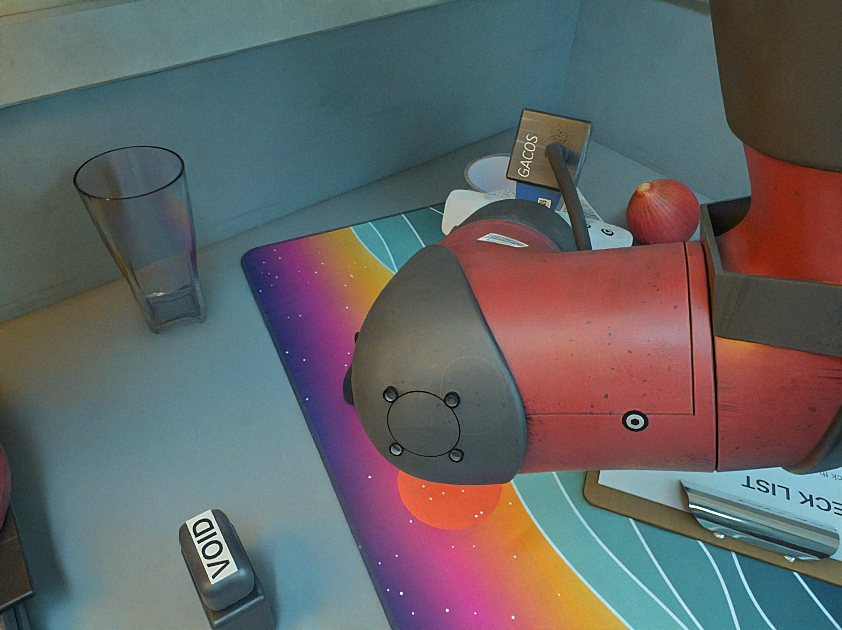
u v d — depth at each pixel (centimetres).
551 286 22.5
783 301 17.9
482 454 22.8
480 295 23.1
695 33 72.9
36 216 54.8
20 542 37.7
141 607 39.7
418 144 78.7
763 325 18.5
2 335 56.6
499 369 21.6
